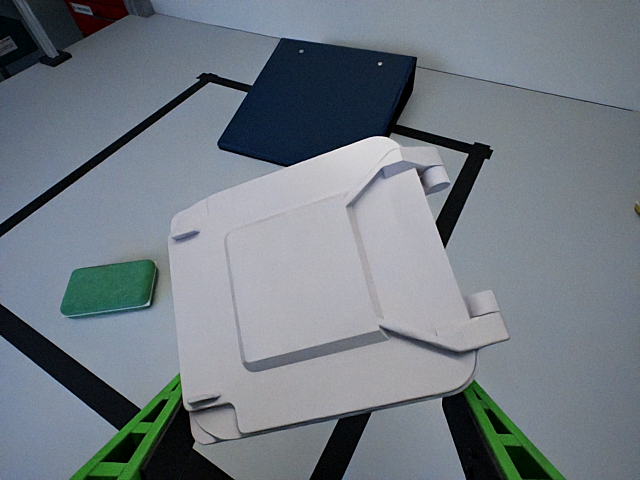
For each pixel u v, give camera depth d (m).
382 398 0.087
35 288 0.526
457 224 0.547
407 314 0.090
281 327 0.095
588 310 0.452
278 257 0.101
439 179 0.099
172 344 0.461
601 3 0.599
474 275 0.492
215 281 0.108
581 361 0.416
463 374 0.084
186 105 0.794
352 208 0.101
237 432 0.098
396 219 0.097
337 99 0.680
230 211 0.113
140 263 0.504
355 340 0.090
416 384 0.086
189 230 0.112
